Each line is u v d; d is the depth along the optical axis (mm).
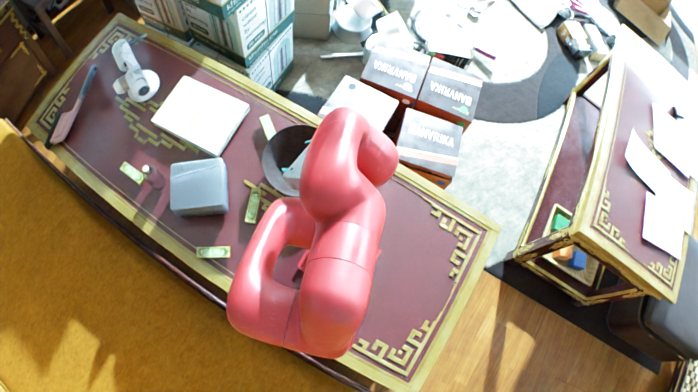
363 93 1232
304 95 1700
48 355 872
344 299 416
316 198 467
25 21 1594
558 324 1556
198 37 1337
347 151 488
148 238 1453
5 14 1047
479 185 1680
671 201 1100
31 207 988
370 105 1218
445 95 1272
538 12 2045
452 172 1177
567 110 1756
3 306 880
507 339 1514
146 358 930
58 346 888
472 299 1545
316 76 1735
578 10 2051
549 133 1813
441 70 1296
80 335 912
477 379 1454
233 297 488
